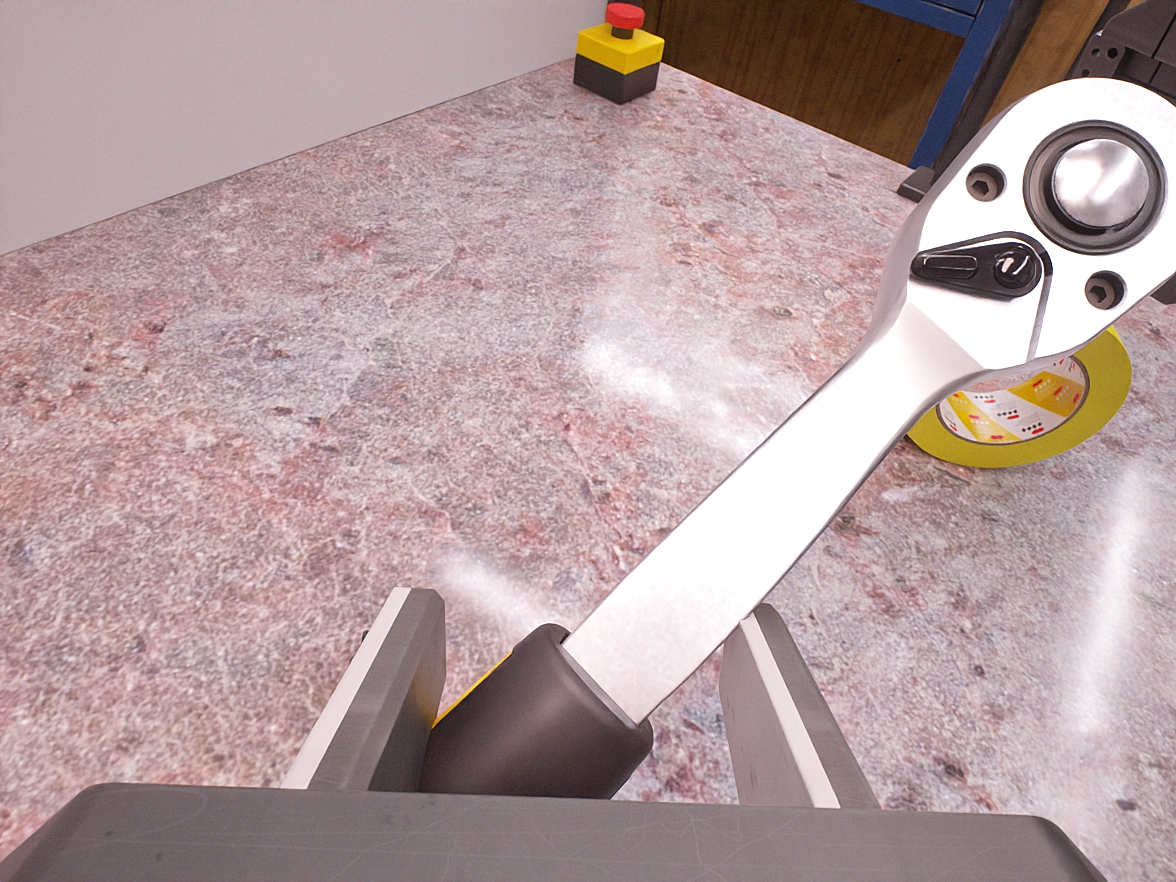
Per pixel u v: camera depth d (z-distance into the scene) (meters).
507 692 0.119
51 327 0.457
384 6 0.628
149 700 0.316
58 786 0.290
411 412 0.450
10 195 0.481
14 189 0.481
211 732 0.311
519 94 0.777
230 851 0.062
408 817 0.066
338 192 0.603
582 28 0.850
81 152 0.501
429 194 0.620
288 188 0.597
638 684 0.124
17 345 0.443
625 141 0.736
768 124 0.810
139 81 0.507
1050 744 0.358
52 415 0.412
